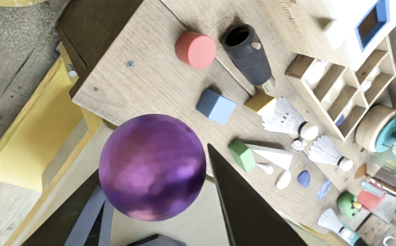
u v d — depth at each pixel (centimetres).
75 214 8.8
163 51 29.7
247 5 32.6
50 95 73.8
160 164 8.3
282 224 7.2
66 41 55.1
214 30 31.8
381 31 29.7
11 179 78.4
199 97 35.1
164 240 45.2
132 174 8.2
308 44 33.3
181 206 9.0
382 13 28.7
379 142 59.3
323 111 45.8
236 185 8.7
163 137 8.7
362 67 50.1
